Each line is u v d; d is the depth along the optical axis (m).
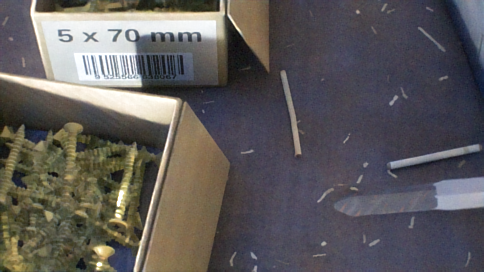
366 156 0.523
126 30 0.507
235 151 0.525
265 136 0.529
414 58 0.551
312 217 0.507
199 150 0.485
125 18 0.501
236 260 0.497
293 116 0.531
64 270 0.464
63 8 0.535
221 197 0.500
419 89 0.541
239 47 0.555
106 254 0.456
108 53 0.521
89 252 0.467
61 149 0.502
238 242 0.501
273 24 0.562
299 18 0.563
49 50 0.519
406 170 0.519
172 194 0.461
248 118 0.534
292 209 0.509
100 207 0.478
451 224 0.505
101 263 0.454
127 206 0.487
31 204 0.478
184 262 0.466
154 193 0.454
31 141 0.504
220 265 0.496
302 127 0.531
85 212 0.477
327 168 0.520
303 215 0.508
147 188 0.492
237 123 0.533
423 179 0.517
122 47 0.517
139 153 0.492
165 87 0.543
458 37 0.557
